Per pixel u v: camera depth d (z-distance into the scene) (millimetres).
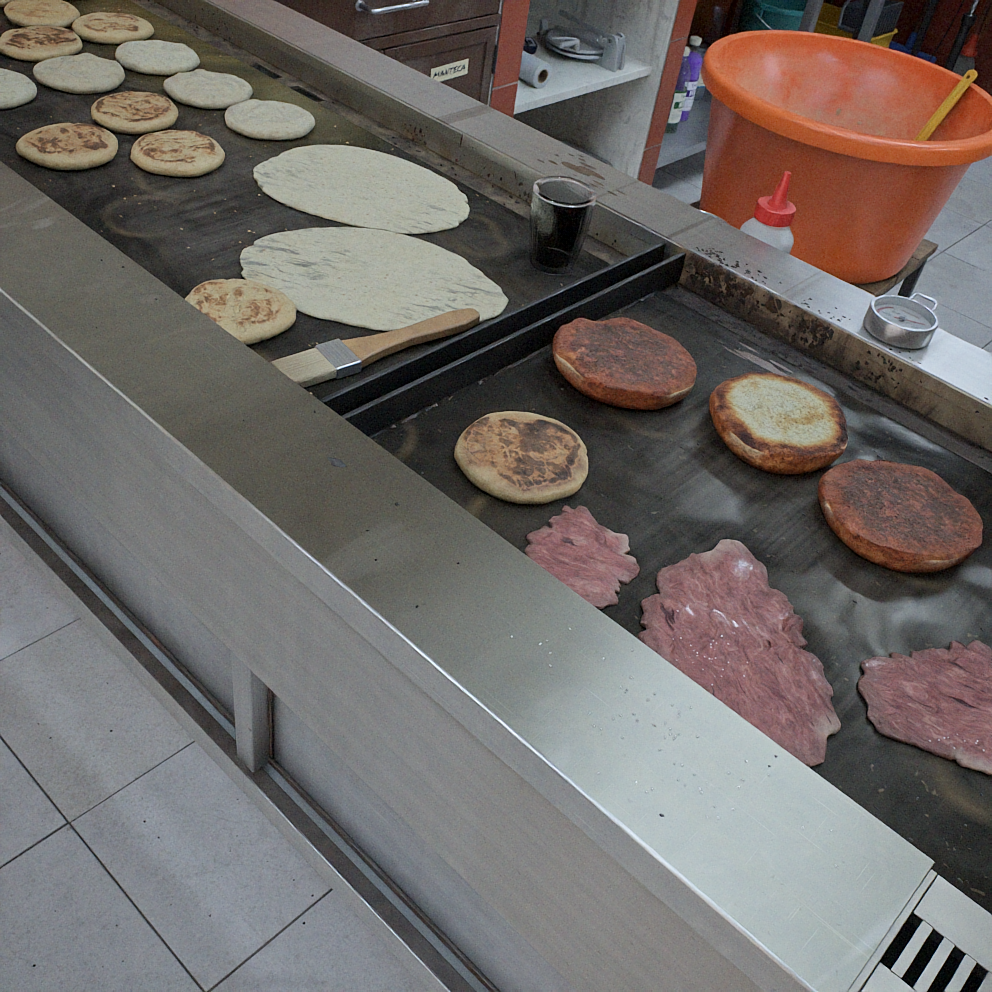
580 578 705
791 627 695
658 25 2739
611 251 1091
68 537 1124
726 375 927
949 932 517
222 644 943
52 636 1713
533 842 616
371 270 976
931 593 747
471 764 629
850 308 977
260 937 1388
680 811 545
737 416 835
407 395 809
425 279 975
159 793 1526
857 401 923
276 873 1458
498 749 586
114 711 1621
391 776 714
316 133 1201
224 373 778
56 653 1689
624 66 2770
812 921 508
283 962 1367
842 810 558
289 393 770
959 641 709
